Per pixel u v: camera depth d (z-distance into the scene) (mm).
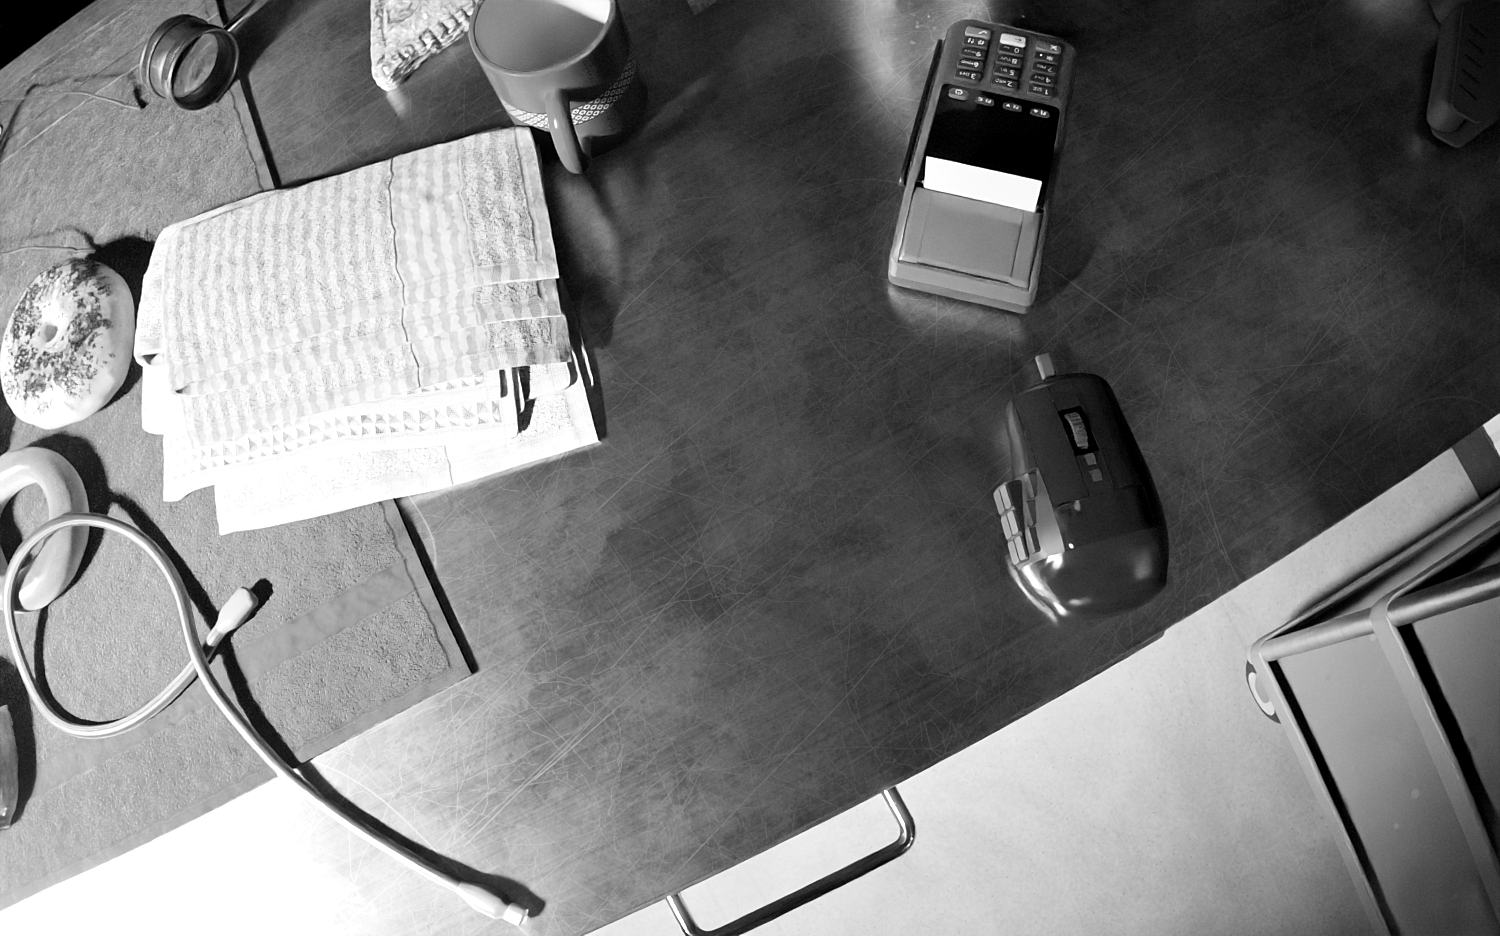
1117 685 1407
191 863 571
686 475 592
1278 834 1336
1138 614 552
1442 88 565
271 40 694
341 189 603
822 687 561
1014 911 1355
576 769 564
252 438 599
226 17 706
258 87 686
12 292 670
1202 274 588
